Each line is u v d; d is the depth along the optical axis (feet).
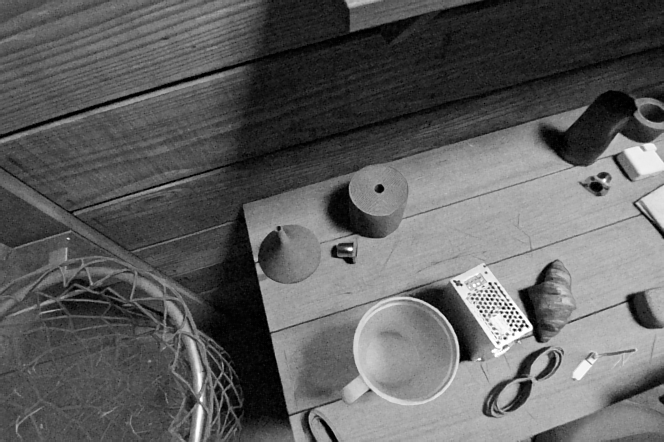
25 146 1.565
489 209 2.322
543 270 2.121
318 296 2.164
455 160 2.507
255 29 1.413
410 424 1.830
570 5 1.748
